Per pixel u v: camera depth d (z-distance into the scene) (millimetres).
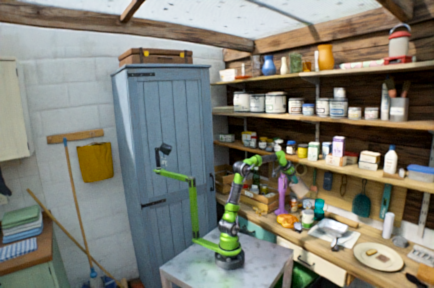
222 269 1216
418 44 1104
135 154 1622
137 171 1645
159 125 1699
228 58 2427
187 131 1830
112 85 1909
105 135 1969
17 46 1511
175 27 1680
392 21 1158
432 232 1167
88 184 1938
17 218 1419
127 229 2184
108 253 2103
